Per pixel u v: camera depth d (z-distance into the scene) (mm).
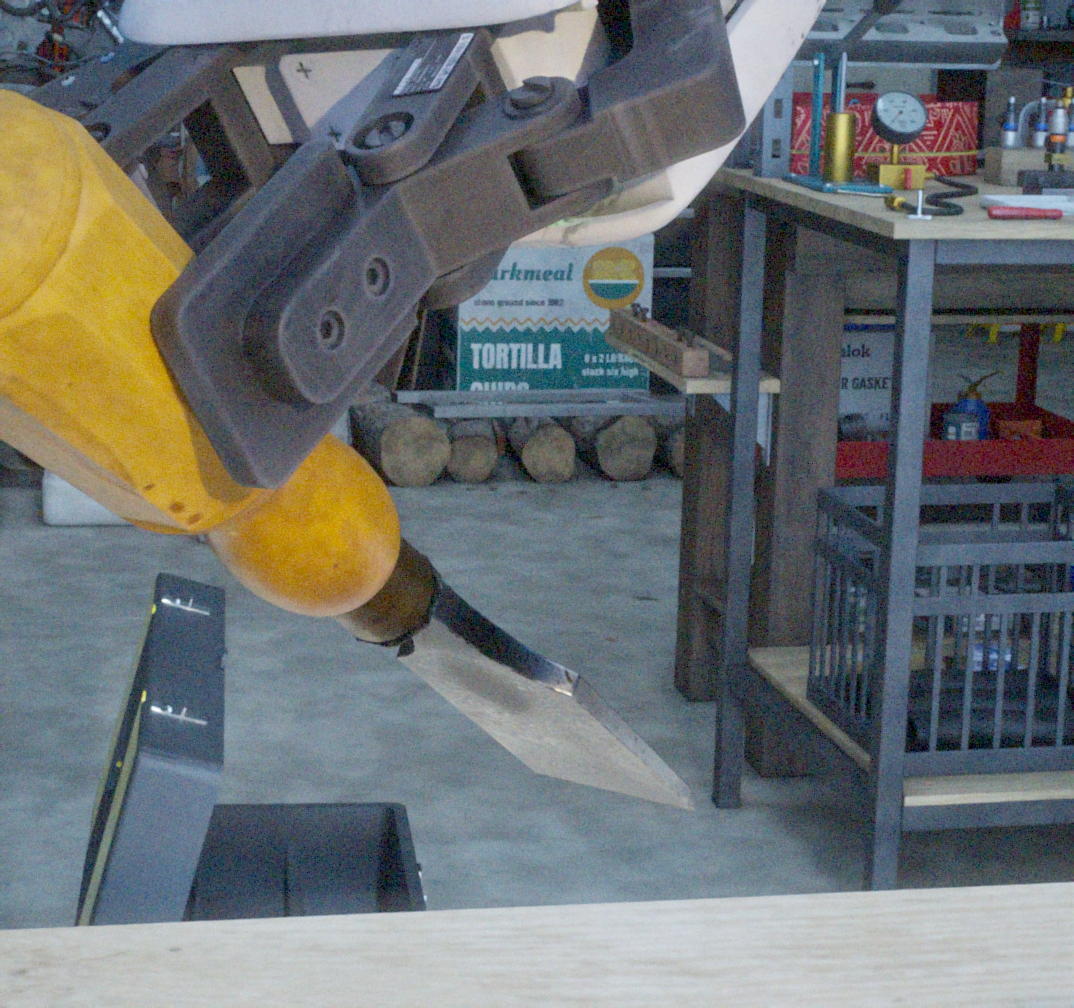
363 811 2720
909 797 2953
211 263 343
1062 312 3781
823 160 3164
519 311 6296
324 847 2720
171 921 2105
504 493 5590
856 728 3141
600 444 5719
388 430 5595
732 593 3507
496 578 4835
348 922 793
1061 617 3329
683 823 3505
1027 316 3740
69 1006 725
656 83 359
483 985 748
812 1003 742
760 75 403
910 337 2834
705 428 3982
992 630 3775
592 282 6310
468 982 750
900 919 809
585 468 5885
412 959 765
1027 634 3758
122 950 766
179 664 2341
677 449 5760
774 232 3598
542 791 3621
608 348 6352
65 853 3322
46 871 3256
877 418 5699
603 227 392
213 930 783
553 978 754
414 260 364
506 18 372
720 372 3634
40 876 3238
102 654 4247
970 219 2825
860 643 3695
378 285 360
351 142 362
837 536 3198
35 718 3890
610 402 6382
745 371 3443
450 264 368
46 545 4992
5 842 3356
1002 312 3762
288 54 406
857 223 2884
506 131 360
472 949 774
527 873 3299
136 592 4655
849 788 3041
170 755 2083
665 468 5912
